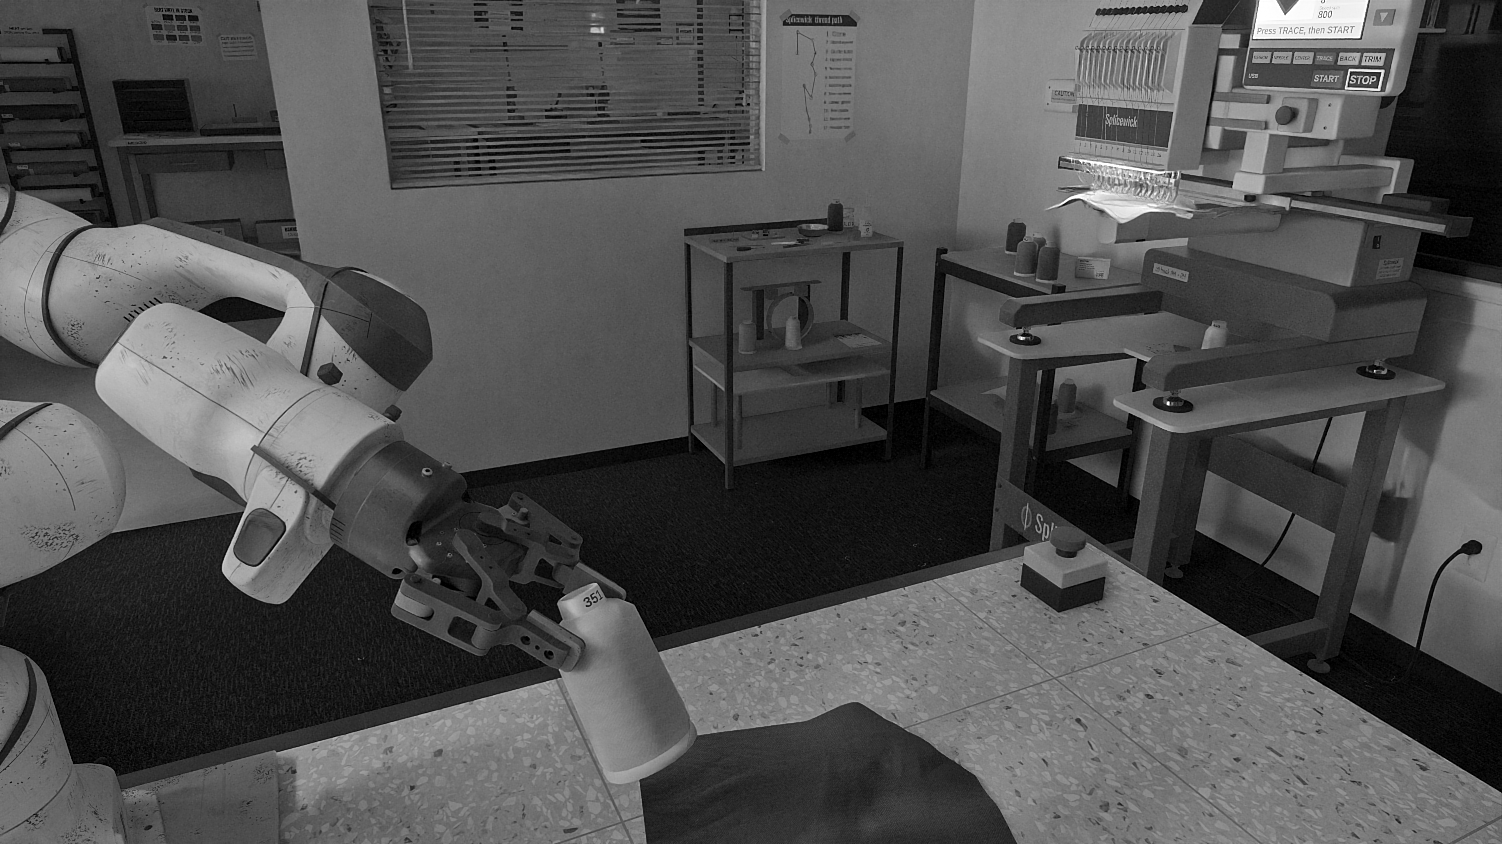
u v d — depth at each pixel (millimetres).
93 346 734
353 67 2713
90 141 5862
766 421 3561
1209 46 1735
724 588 2676
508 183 3009
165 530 2985
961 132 3596
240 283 715
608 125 3080
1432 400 2194
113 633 2464
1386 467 2133
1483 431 2105
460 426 3185
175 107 6012
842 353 3256
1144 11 1796
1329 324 1914
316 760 881
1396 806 831
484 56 2857
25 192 5604
